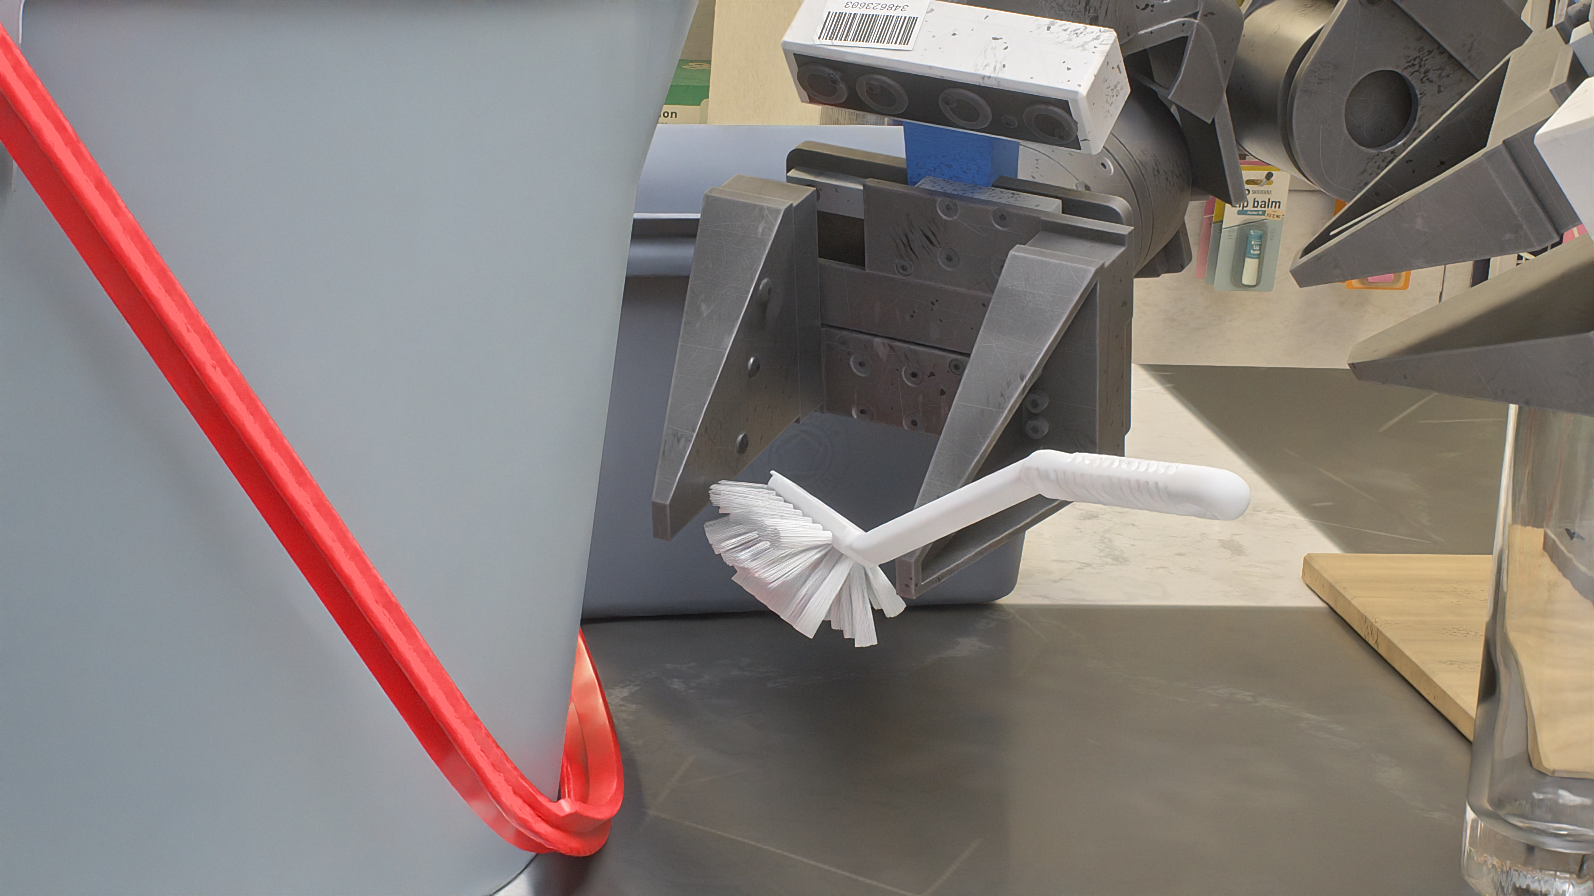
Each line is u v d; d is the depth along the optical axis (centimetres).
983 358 100.2
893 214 105.0
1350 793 113.9
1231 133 111.8
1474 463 150.9
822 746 114.4
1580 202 78.5
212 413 88.4
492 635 97.7
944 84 102.6
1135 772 114.2
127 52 87.0
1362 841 110.1
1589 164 77.8
